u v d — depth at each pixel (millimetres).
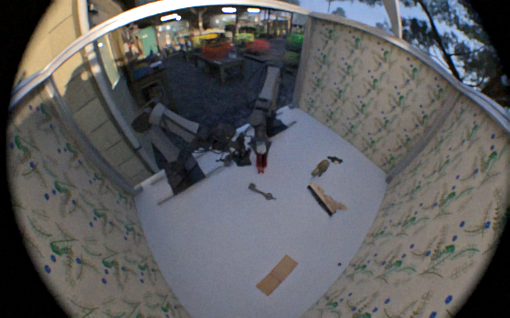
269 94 664
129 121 1090
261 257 492
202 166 772
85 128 492
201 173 713
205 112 2340
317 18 634
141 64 1673
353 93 759
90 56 322
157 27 4360
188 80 3326
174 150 567
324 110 1007
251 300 362
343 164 826
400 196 475
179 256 452
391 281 167
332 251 499
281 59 4448
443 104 305
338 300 269
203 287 378
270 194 681
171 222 549
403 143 606
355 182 740
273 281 416
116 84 891
